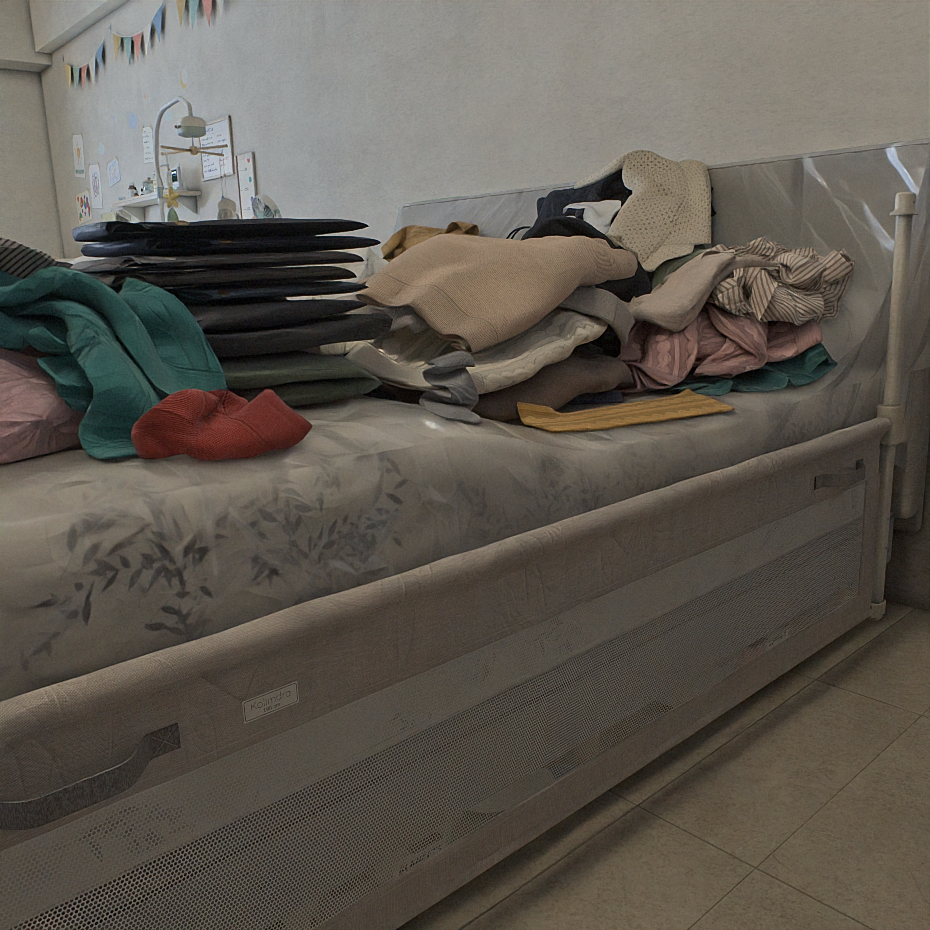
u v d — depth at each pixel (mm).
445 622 1009
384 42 3521
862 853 1248
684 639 1460
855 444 1673
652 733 1343
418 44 3372
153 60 5104
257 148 4402
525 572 1089
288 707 875
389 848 1006
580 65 2816
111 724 753
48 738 715
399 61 3473
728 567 1528
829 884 1189
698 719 1432
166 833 861
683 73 2545
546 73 2926
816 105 2272
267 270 1110
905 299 1727
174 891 821
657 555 1282
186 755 805
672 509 1274
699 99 2521
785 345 1703
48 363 933
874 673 1784
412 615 972
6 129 6478
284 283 1247
